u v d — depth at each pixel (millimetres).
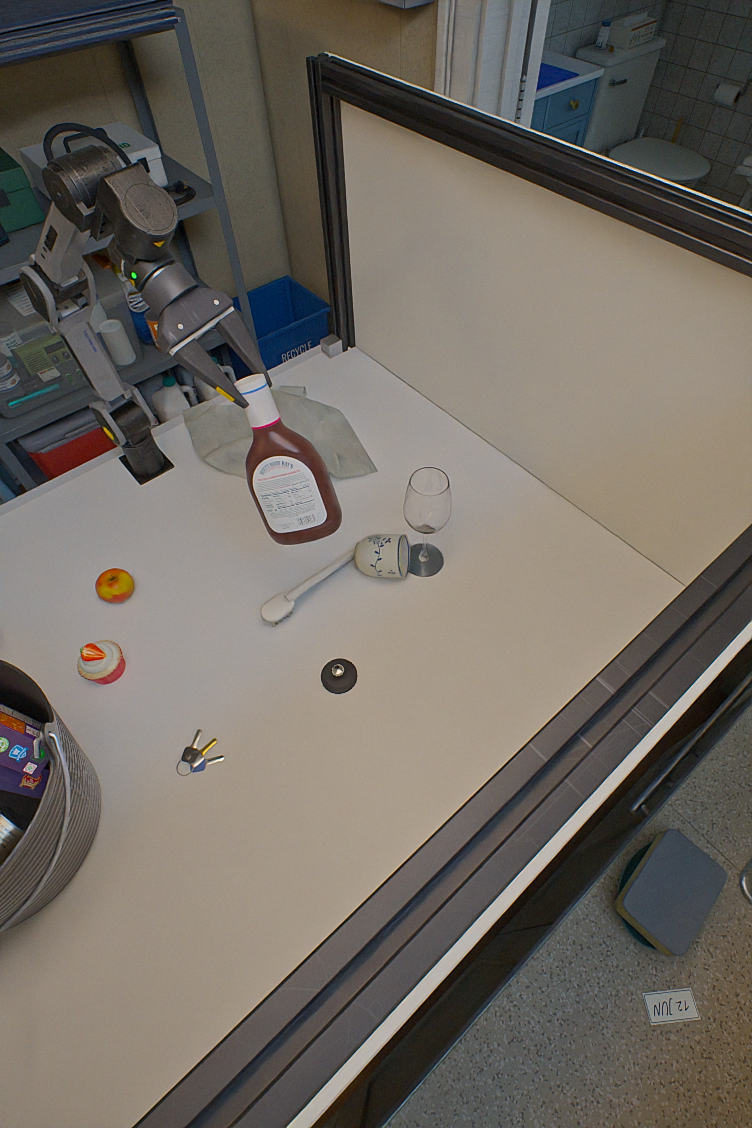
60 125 1384
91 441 1903
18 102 1538
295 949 723
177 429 1269
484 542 1081
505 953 970
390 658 948
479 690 914
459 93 1328
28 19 1092
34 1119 637
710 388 786
